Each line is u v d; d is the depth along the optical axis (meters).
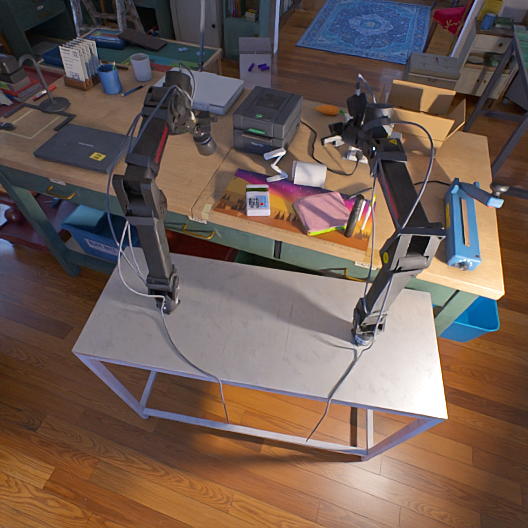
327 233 1.112
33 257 2.124
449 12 3.666
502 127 3.200
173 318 1.023
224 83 1.599
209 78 1.624
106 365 1.732
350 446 1.546
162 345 0.971
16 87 1.668
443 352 1.834
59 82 1.651
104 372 1.104
